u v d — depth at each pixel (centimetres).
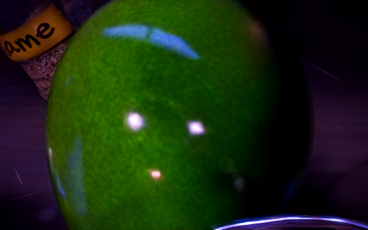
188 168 19.1
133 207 19.8
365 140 26.1
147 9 20.6
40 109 42.8
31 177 37.4
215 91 19.2
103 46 20.3
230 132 19.2
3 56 53.2
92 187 20.2
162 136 19.1
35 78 39.9
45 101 43.3
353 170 25.3
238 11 20.9
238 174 19.5
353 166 25.5
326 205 24.8
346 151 26.3
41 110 42.7
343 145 26.6
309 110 21.4
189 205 19.5
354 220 11.3
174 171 19.2
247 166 19.5
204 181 19.3
